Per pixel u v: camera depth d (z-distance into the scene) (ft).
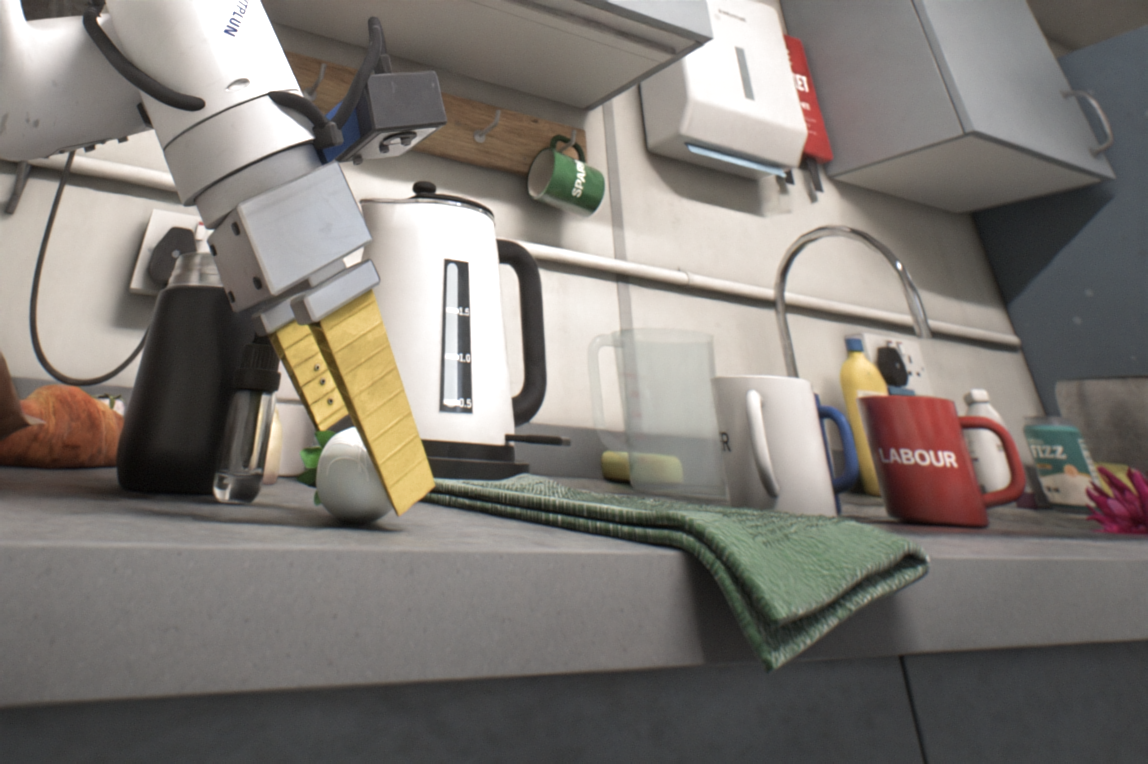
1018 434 4.230
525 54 3.429
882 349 3.824
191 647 0.672
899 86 4.316
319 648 0.714
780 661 0.816
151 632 0.665
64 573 0.658
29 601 0.639
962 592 1.100
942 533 1.426
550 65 3.511
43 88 1.096
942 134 3.998
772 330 3.768
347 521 0.983
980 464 3.295
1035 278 4.662
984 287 4.796
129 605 0.667
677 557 0.925
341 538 0.821
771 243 4.087
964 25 4.433
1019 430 4.251
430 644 0.758
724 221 4.005
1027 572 1.178
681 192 3.966
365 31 3.335
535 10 3.006
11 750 0.664
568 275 3.368
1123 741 1.233
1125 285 4.239
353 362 0.929
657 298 3.535
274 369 1.216
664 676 0.951
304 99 1.094
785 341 3.454
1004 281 4.819
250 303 1.037
